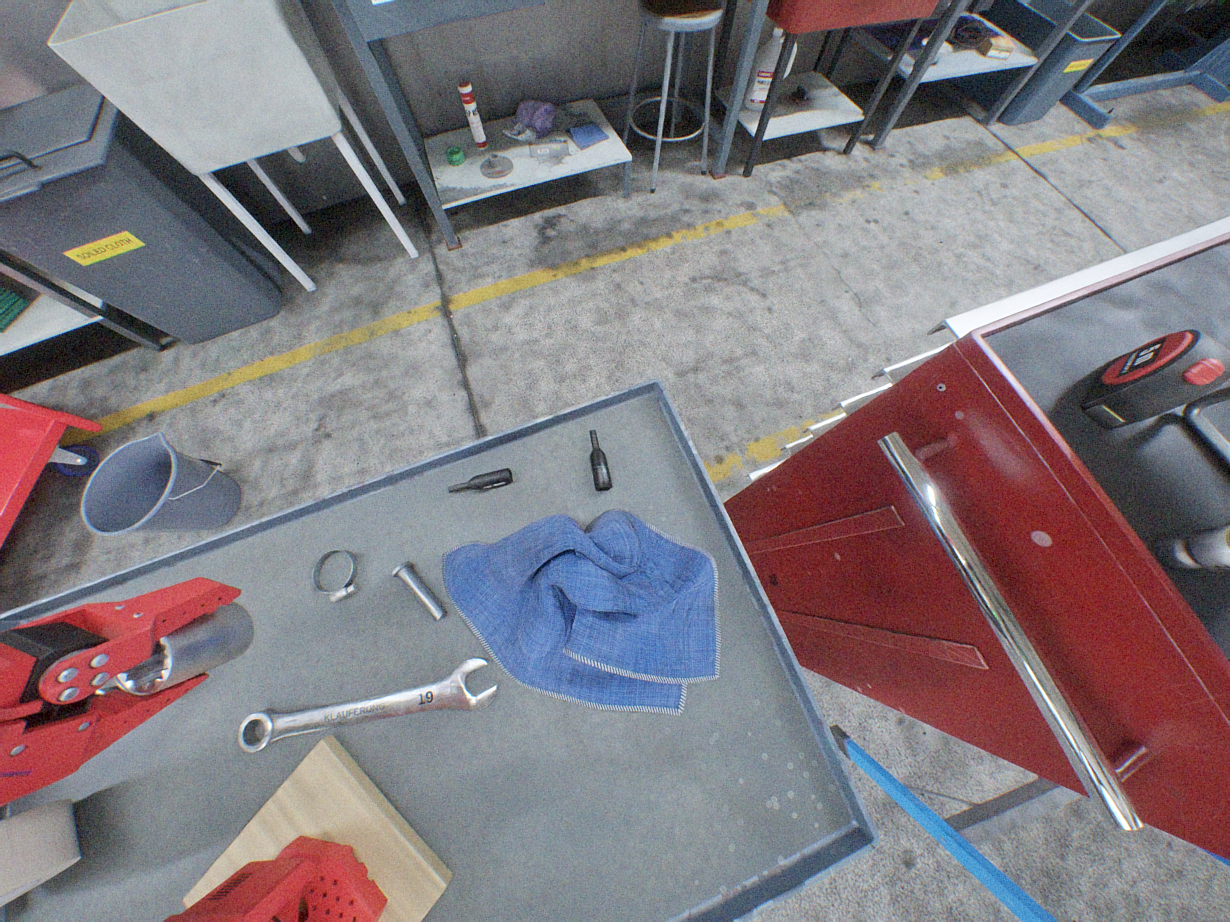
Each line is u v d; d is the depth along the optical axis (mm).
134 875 251
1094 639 266
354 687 302
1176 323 306
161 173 1047
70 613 151
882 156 1865
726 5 1463
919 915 840
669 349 1424
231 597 208
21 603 1085
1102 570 249
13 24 910
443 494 361
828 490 542
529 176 1491
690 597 314
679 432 371
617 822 271
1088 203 1774
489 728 293
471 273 1559
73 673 130
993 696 372
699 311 1488
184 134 944
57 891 244
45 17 926
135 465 1042
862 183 1782
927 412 348
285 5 895
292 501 1216
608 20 1478
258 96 942
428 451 1280
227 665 306
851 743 924
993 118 1962
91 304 1195
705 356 1414
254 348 1434
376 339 1444
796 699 301
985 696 382
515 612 314
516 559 289
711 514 355
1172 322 306
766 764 284
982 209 1734
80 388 1374
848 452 474
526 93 1618
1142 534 239
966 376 301
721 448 1285
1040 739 333
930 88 2124
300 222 1605
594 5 1418
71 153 857
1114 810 236
